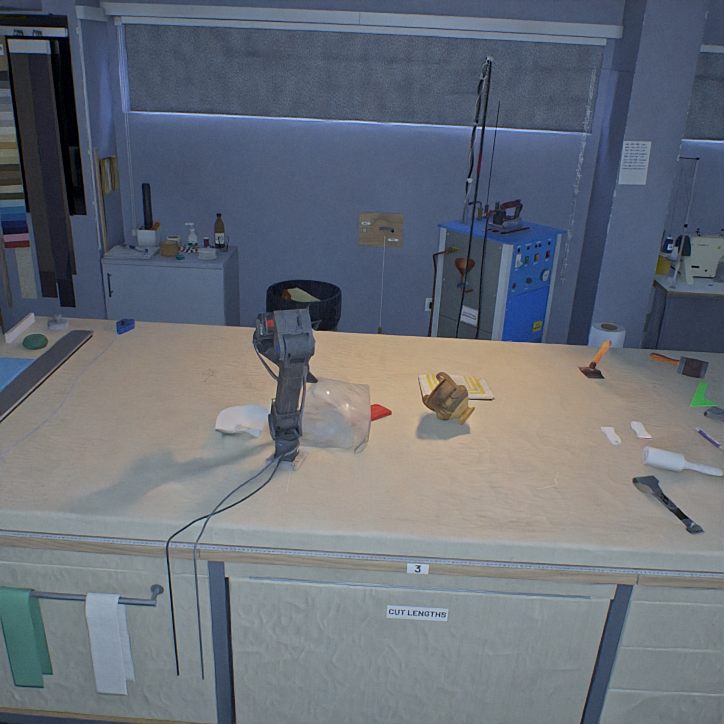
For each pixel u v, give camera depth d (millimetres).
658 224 3714
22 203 3755
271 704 1889
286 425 1867
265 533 1651
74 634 1841
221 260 3951
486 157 4020
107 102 3894
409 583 1731
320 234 4231
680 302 3700
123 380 2333
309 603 1744
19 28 3451
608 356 2711
